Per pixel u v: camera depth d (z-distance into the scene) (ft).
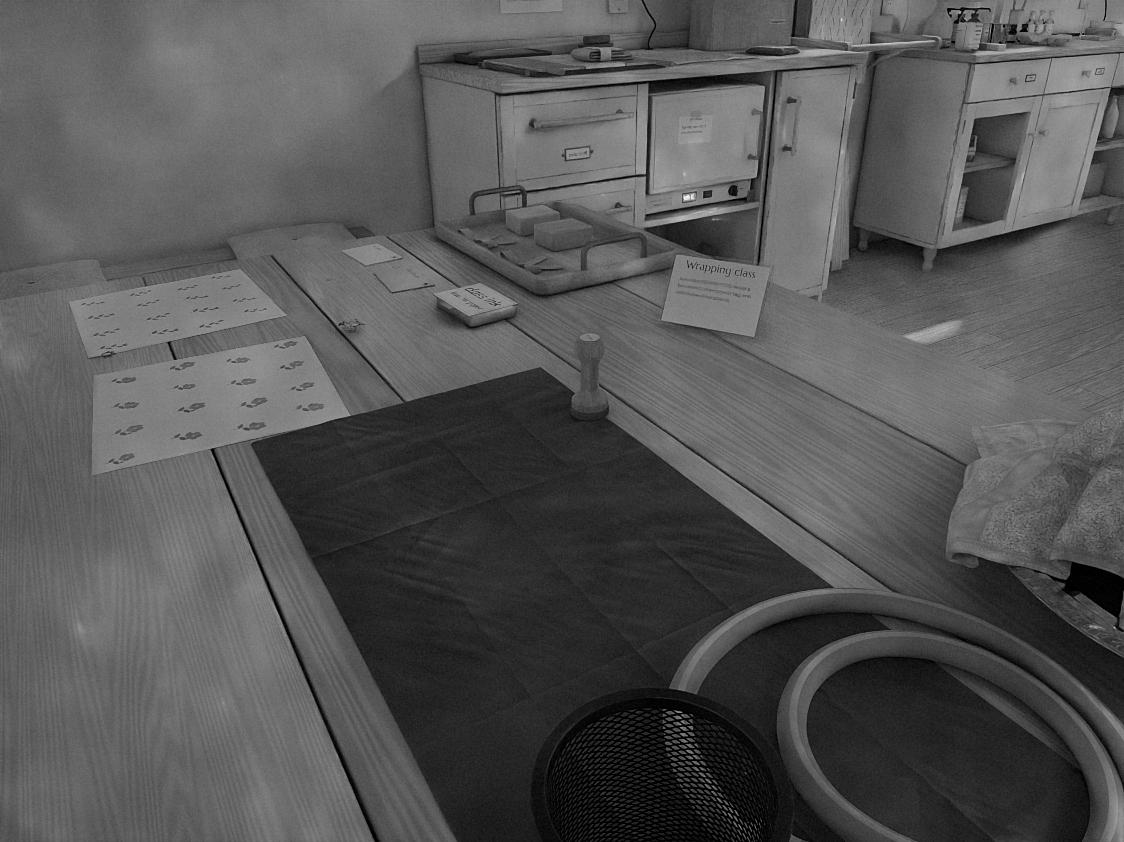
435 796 1.296
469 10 7.765
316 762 1.356
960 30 9.630
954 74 9.723
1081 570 1.749
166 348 2.879
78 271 6.423
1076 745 1.315
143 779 1.327
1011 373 8.166
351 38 7.339
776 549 1.834
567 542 1.866
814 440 2.260
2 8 6.008
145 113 6.764
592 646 1.581
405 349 2.838
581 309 3.150
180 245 7.318
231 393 2.556
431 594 1.720
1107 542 1.551
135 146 6.824
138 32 6.508
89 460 2.216
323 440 2.292
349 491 2.065
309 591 1.736
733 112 7.845
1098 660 1.527
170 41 6.645
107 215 6.926
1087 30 11.872
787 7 8.637
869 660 1.535
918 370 2.637
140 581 1.768
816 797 1.217
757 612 1.586
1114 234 12.365
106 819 1.263
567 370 2.672
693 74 7.268
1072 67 10.460
